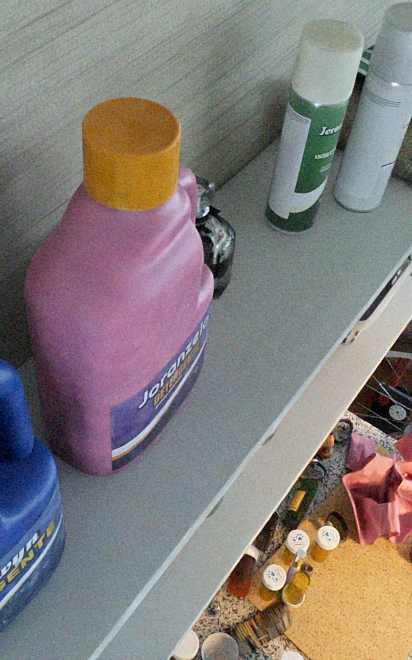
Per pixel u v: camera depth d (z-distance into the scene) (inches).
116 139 16.49
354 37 25.37
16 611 20.28
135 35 21.87
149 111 17.23
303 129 27.31
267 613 52.52
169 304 19.18
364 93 28.88
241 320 28.18
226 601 52.95
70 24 19.26
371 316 43.61
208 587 36.04
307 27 25.50
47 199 22.40
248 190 32.80
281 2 28.70
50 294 17.78
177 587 35.90
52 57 19.33
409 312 48.32
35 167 21.11
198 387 26.11
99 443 21.76
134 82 23.08
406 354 70.47
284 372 26.86
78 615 20.97
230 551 37.26
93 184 17.18
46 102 20.05
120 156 16.18
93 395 19.78
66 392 20.12
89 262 17.65
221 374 26.55
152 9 21.91
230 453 24.61
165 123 17.01
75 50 19.95
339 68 25.24
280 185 29.74
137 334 18.58
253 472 40.11
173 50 24.01
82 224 17.85
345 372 44.84
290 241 31.06
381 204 33.05
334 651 51.34
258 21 27.91
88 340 17.93
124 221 17.62
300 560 50.26
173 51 24.04
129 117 17.02
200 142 29.04
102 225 17.70
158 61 23.61
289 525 56.32
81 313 17.59
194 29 24.42
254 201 32.39
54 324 17.97
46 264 17.98
